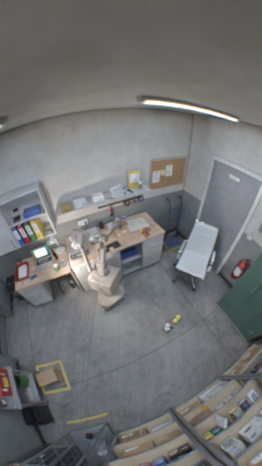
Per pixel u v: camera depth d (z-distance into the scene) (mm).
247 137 1450
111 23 68
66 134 1521
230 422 495
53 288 2680
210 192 2453
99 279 1947
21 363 1532
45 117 1203
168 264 3121
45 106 608
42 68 159
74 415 1078
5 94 209
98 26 71
